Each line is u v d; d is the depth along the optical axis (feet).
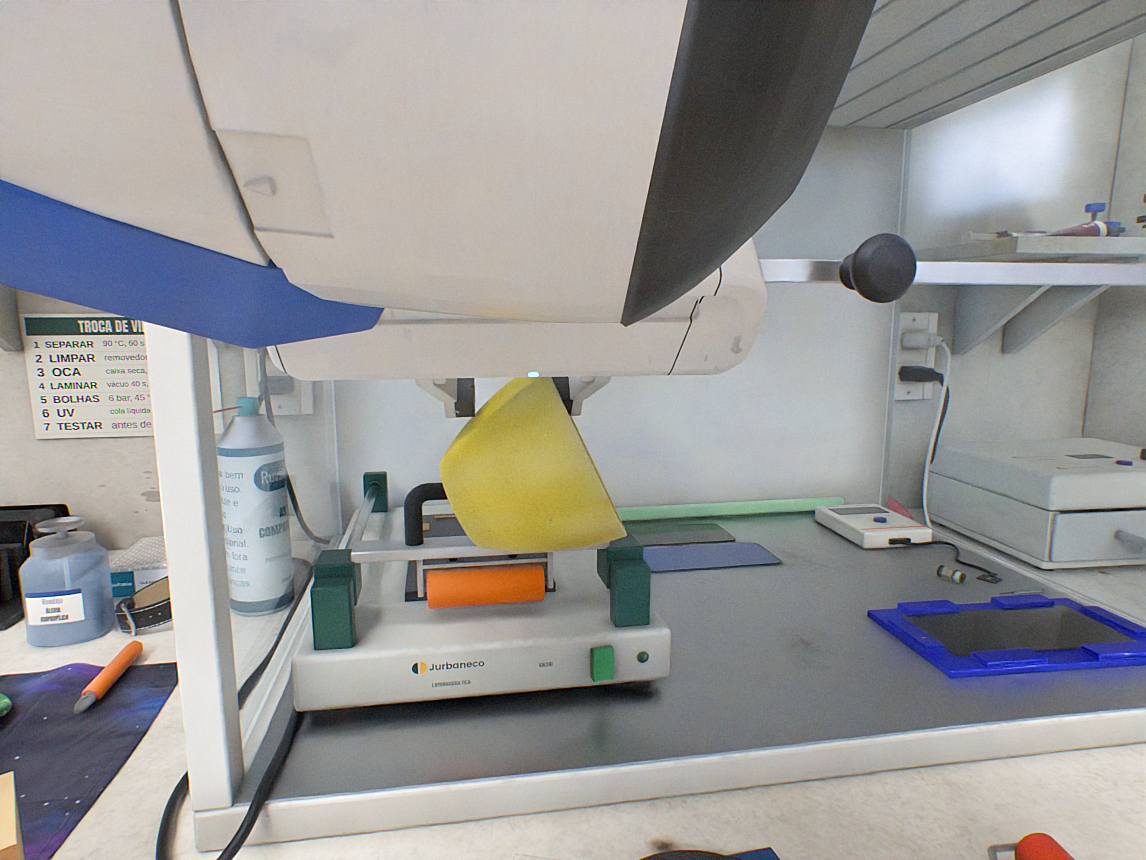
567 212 0.237
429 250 0.260
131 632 1.961
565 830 1.211
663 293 0.292
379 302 0.318
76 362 2.567
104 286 0.299
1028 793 1.300
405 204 0.239
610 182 0.227
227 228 0.257
